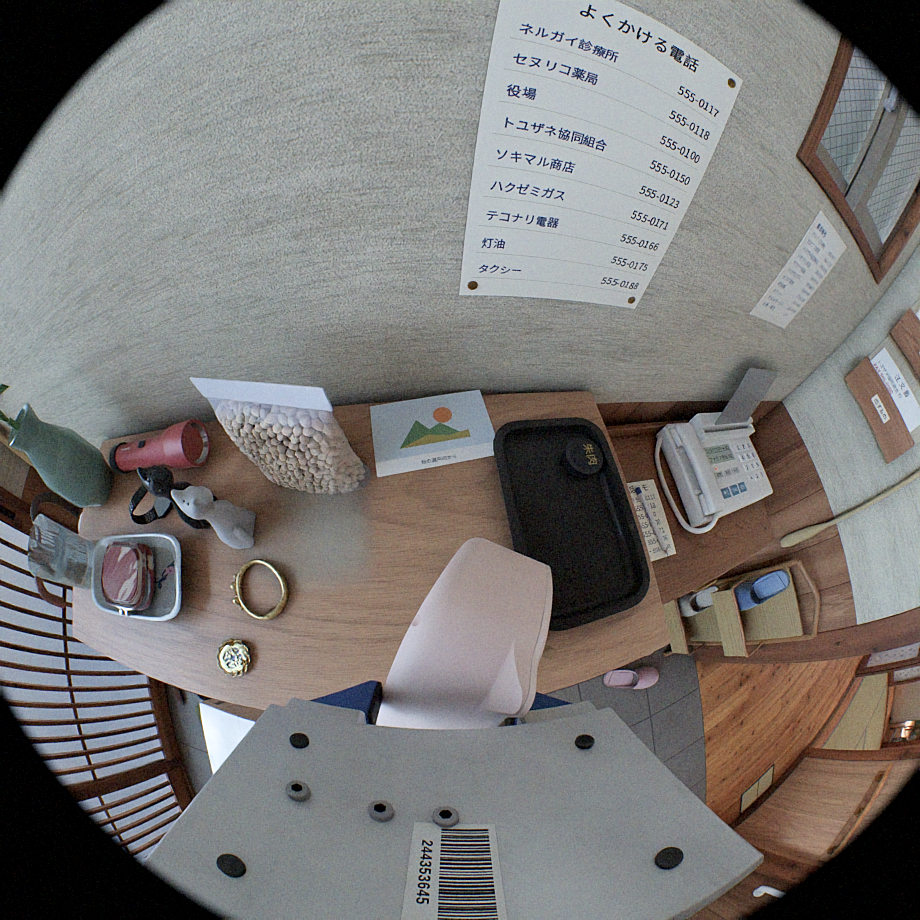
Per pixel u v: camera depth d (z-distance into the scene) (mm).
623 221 211
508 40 74
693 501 473
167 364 230
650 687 869
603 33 61
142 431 302
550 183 180
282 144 111
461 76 99
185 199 107
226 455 307
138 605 157
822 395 491
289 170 131
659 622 277
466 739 64
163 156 65
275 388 189
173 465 254
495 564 141
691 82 80
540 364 384
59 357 116
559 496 341
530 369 390
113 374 196
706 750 664
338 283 232
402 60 82
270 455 237
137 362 205
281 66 57
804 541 548
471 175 171
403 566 283
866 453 356
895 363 238
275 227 166
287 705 69
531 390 432
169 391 264
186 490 182
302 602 246
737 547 471
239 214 143
